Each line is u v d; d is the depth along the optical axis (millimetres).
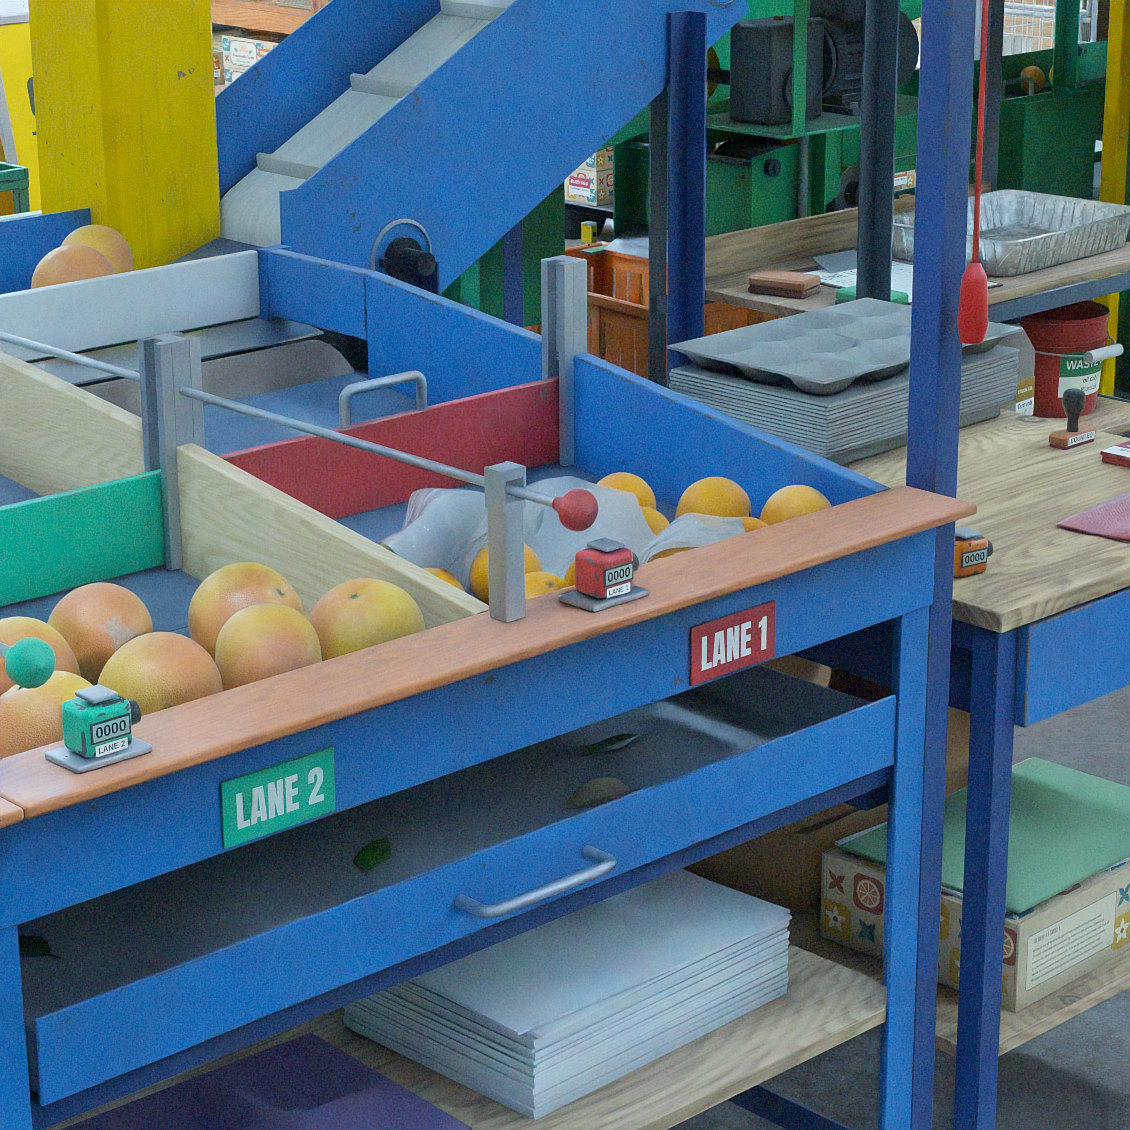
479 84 3801
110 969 2477
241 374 3438
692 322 4166
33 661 2043
